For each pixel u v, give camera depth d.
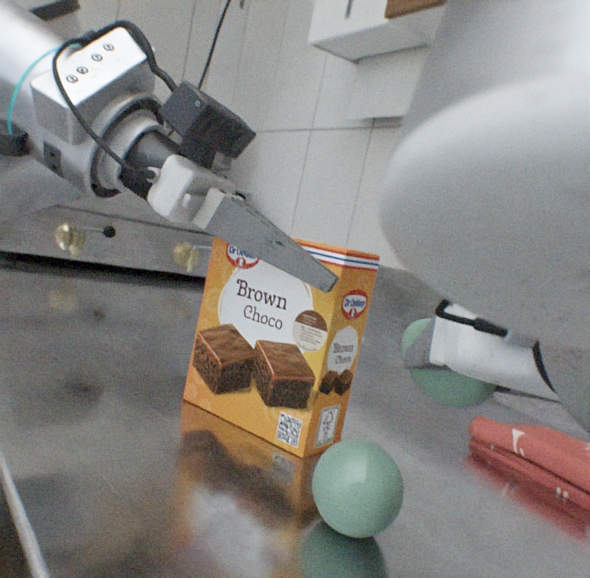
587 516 0.509
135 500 0.376
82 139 0.435
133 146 0.454
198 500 0.391
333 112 1.309
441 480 0.515
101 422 0.487
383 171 1.158
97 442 0.449
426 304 0.987
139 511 0.364
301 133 1.402
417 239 0.113
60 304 0.913
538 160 0.079
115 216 1.318
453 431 0.667
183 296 1.237
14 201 0.523
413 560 0.374
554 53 0.079
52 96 0.406
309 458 0.499
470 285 0.123
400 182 0.102
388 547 0.383
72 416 0.489
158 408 0.544
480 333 0.295
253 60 1.626
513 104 0.080
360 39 1.060
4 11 0.461
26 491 0.363
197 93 0.402
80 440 0.447
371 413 0.667
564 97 0.075
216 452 0.472
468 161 0.087
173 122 0.407
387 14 0.834
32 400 0.507
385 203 0.111
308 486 0.445
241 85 1.668
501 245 0.100
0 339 0.667
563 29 0.079
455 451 0.600
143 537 0.338
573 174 0.078
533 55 0.081
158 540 0.338
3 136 0.451
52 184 0.557
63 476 0.389
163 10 1.735
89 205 1.276
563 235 0.090
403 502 0.454
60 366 0.612
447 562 0.381
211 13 1.815
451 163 0.089
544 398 0.379
